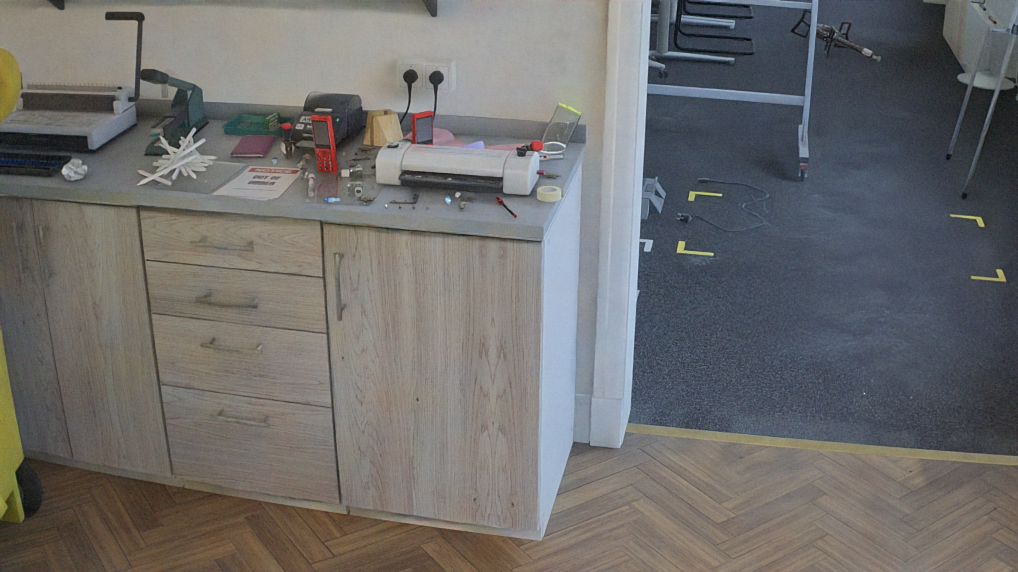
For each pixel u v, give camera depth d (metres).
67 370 3.109
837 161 6.087
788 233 5.163
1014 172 6.061
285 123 3.036
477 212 2.748
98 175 2.920
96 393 3.121
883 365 4.082
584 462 3.485
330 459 3.072
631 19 3.085
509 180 2.833
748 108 6.908
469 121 3.256
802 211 5.412
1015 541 3.144
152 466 3.183
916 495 3.357
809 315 4.429
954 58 8.371
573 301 3.336
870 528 3.208
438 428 2.984
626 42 3.110
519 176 2.826
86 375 3.104
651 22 8.950
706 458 3.523
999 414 3.784
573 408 3.533
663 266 4.798
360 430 3.023
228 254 2.890
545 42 3.160
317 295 2.894
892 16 9.635
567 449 3.478
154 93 3.379
